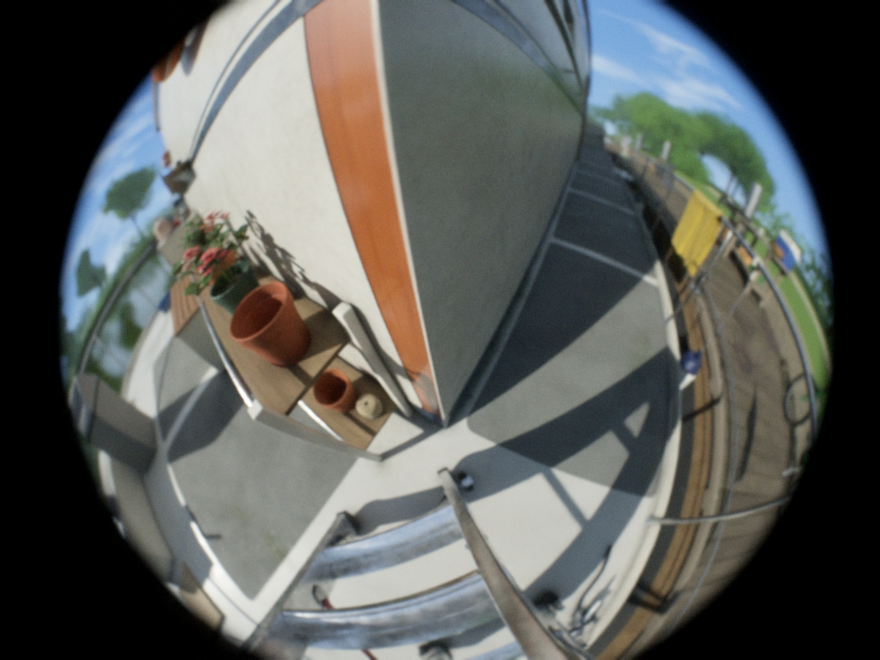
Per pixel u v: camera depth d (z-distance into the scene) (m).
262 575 0.317
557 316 1.105
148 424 0.554
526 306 1.155
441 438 0.778
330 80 0.092
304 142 0.149
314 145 0.148
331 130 0.130
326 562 0.295
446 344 0.396
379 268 0.243
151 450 0.457
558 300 1.173
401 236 0.189
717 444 0.484
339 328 0.418
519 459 0.710
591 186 2.534
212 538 0.339
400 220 0.175
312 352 0.385
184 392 0.828
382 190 0.159
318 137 0.139
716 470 0.401
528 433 0.767
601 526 0.491
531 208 0.652
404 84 0.100
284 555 0.423
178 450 0.582
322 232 0.249
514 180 0.389
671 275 1.561
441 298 0.301
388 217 0.179
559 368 0.926
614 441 0.694
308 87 0.099
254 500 0.553
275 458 0.693
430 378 0.427
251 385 0.339
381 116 0.109
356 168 0.152
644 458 0.618
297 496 0.606
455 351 0.467
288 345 0.335
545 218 1.149
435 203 0.201
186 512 0.360
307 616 0.091
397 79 0.093
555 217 1.803
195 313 0.700
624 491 0.556
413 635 0.100
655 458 0.603
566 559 0.437
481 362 0.872
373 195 0.167
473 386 0.902
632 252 1.491
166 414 0.699
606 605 0.229
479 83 0.159
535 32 0.174
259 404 0.244
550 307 1.144
